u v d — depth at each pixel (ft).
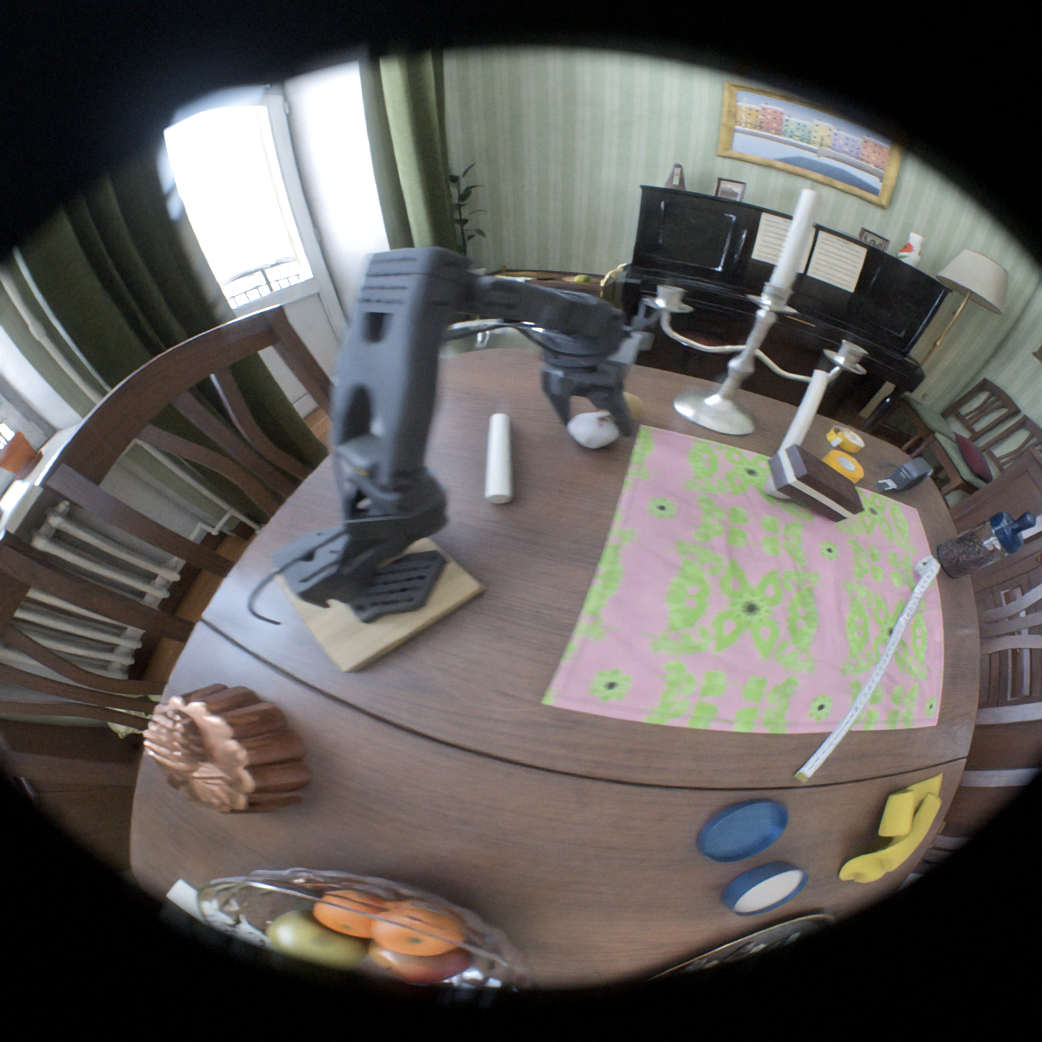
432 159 1.865
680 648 0.746
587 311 0.542
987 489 1.991
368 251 3.432
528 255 4.477
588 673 0.722
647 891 0.273
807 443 1.230
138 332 1.179
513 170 2.607
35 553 0.411
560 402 1.043
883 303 2.178
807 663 0.674
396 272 0.308
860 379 3.565
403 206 2.879
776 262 2.452
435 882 0.321
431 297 0.326
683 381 1.501
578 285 3.807
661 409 1.336
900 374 2.613
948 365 2.716
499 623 0.810
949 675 0.511
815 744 0.515
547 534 0.966
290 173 1.552
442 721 0.651
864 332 2.701
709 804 0.460
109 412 0.610
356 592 0.722
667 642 0.759
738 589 0.835
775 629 0.751
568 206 3.247
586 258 4.281
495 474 1.019
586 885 0.315
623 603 0.830
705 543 0.930
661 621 0.795
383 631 0.741
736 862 0.297
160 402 0.809
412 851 0.395
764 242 2.259
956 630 0.613
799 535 0.934
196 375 0.906
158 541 0.879
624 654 0.747
